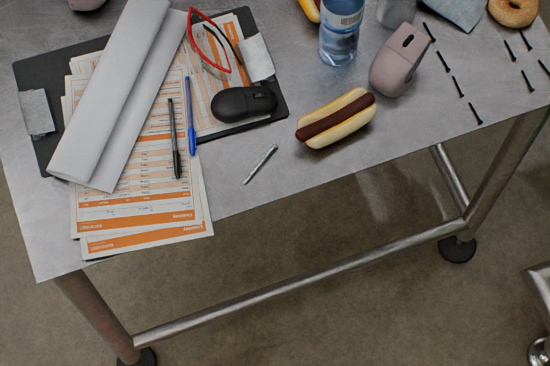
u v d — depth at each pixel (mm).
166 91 1560
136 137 1519
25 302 2384
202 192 1491
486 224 2457
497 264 2416
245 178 1501
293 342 2342
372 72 1527
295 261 2422
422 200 2484
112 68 1541
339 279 2403
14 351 2337
